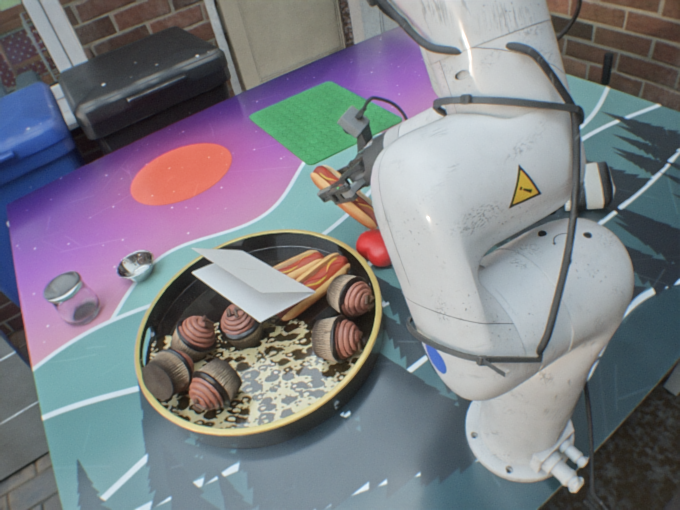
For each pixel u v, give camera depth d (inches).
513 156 10.90
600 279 12.52
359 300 26.20
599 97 41.60
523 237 13.89
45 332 31.59
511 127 11.06
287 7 108.84
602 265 12.63
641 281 26.39
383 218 12.21
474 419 22.00
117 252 36.69
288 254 32.68
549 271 12.45
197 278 32.41
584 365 14.65
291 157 42.36
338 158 40.94
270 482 21.86
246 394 25.22
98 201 42.85
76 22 61.05
